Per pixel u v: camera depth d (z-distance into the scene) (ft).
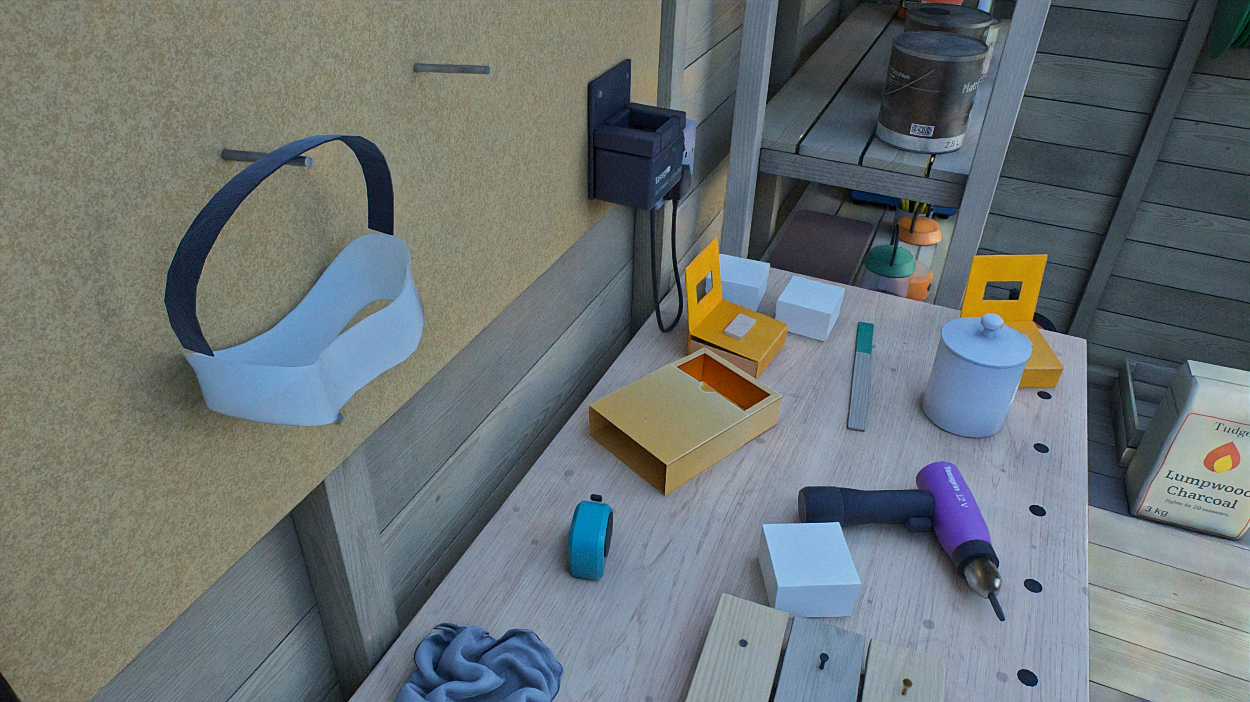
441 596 2.849
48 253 1.296
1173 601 6.602
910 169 4.653
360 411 2.144
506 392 3.398
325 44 1.715
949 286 4.747
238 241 1.636
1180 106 7.433
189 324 1.414
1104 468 7.832
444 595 2.853
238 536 1.846
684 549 3.044
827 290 4.223
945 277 4.730
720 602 2.705
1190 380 6.711
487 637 2.654
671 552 3.031
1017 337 3.499
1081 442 3.580
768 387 3.572
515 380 3.447
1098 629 6.371
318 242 1.844
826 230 6.832
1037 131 8.003
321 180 1.804
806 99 5.476
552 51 2.587
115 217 1.384
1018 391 3.859
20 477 1.347
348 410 2.097
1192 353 8.479
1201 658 6.186
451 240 2.333
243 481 1.817
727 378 3.705
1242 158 7.447
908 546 3.083
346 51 1.775
